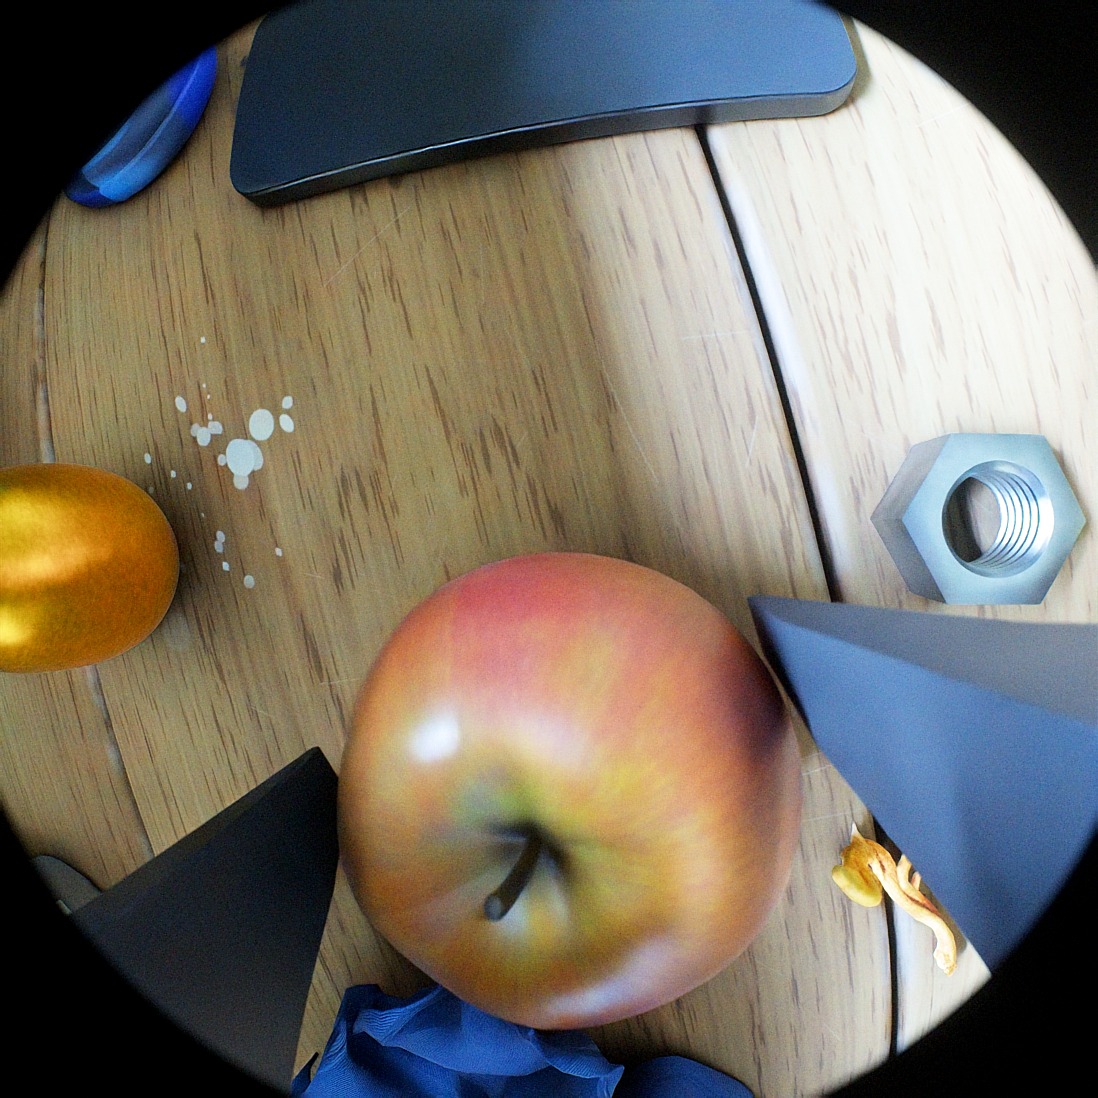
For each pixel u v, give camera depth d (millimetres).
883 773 50
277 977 57
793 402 109
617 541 115
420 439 124
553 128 106
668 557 113
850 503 104
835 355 103
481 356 120
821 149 101
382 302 124
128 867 158
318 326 128
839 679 52
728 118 102
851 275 102
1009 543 92
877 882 96
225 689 141
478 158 117
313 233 127
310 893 67
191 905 51
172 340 139
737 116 101
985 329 96
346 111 114
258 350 133
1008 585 84
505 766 56
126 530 114
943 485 86
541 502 118
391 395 125
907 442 101
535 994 56
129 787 157
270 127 119
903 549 94
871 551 104
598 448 115
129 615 115
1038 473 82
